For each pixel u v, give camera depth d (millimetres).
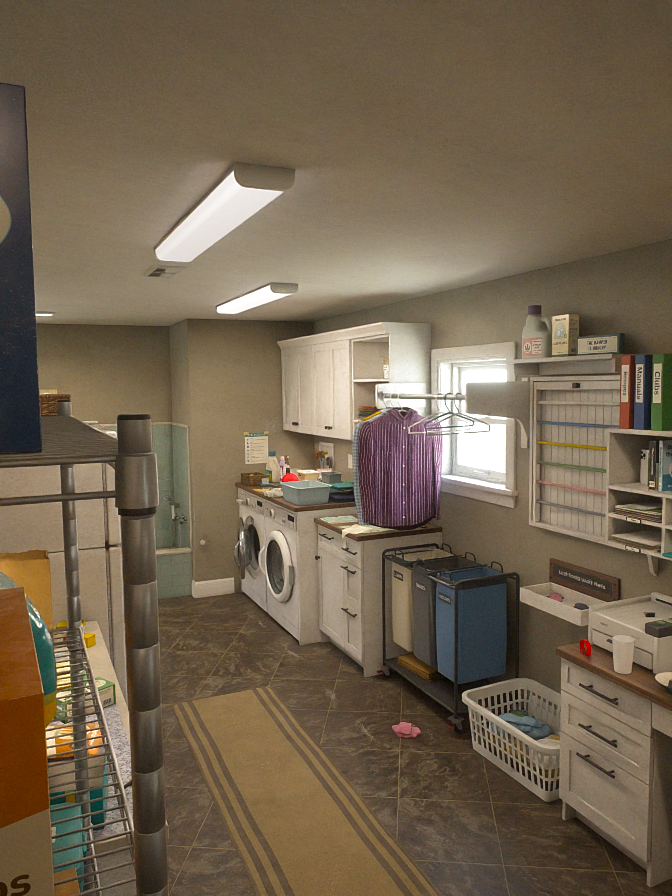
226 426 6205
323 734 3736
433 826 2943
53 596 2820
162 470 6785
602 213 2461
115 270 3513
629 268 3118
